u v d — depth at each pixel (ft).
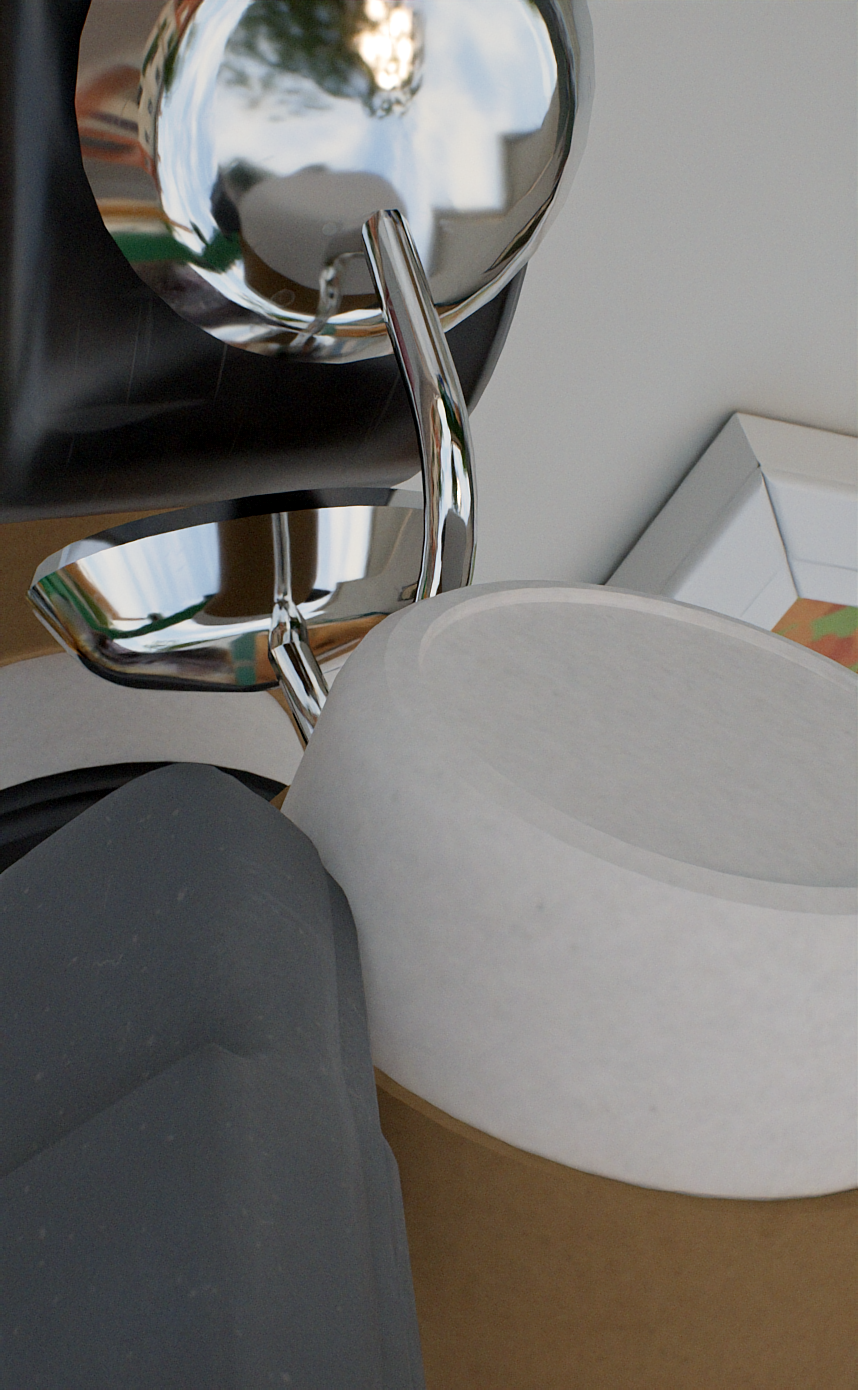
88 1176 0.376
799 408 1.320
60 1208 0.376
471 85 0.574
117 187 0.579
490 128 0.581
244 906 0.418
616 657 0.505
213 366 0.666
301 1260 0.359
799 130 1.159
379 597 0.692
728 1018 0.424
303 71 0.559
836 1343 0.461
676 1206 0.431
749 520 1.295
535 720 0.469
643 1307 0.439
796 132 1.159
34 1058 0.426
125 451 0.690
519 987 0.428
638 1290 0.437
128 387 0.663
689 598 1.337
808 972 0.425
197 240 0.577
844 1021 0.431
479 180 0.586
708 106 1.133
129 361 0.654
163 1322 0.346
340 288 0.588
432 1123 0.436
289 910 0.423
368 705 0.461
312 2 0.556
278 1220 0.361
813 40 1.117
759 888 0.428
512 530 1.343
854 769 0.486
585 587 0.527
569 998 0.425
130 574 0.675
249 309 0.592
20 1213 0.382
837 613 1.417
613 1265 0.435
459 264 0.596
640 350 1.253
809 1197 0.446
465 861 0.431
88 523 1.008
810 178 1.185
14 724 0.933
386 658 0.473
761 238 1.210
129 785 0.462
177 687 0.727
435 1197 0.439
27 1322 0.365
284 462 0.722
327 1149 0.383
